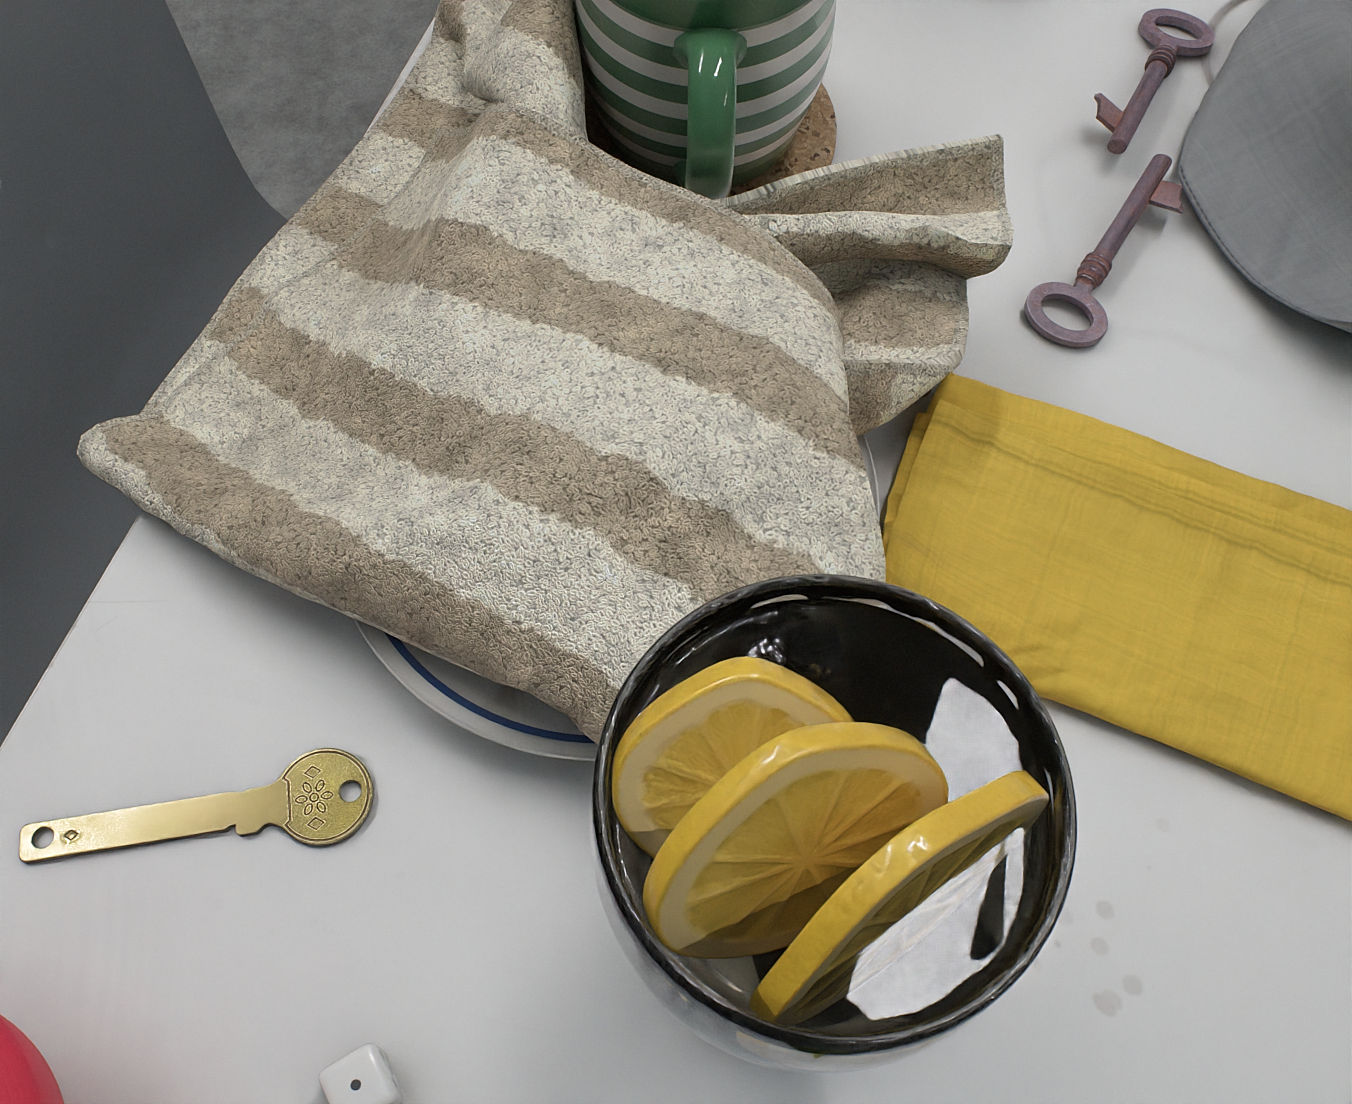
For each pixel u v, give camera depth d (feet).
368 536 1.169
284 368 1.388
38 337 2.165
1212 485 1.341
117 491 2.337
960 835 0.659
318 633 1.297
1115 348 1.447
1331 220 1.491
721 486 1.112
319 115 4.771
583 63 1.410
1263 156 1.516
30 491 2.196
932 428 1.364
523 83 1.343
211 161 2.389
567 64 1.355
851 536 1.102
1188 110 1.597
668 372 1.161
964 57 1.633
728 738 0.718
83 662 1.282
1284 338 1.454
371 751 1.245
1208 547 1.308
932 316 1.345
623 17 1.291
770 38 1.293
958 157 1.329
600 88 1.399
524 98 1.342
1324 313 1.423
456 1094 1.115
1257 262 1.480
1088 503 1.331
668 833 0.745
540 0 1.358
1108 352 1.445
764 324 1.189
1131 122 1.530
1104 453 1.353
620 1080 1.121
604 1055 1.129
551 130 1.300
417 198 1.457
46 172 2.107
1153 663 1.255
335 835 1.202
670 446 1.124
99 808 1.220
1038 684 1.248
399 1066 1.125
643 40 1.299
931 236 1.296
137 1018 1.140
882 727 0.682
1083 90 1.610
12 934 1.170
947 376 1.389
